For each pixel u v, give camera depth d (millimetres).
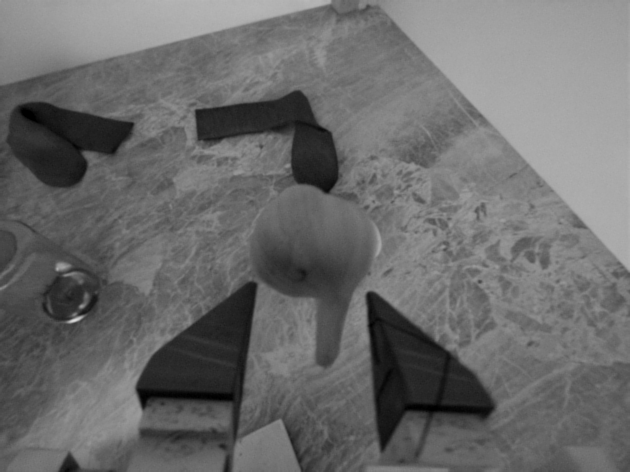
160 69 524
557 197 418
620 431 300
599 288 363
